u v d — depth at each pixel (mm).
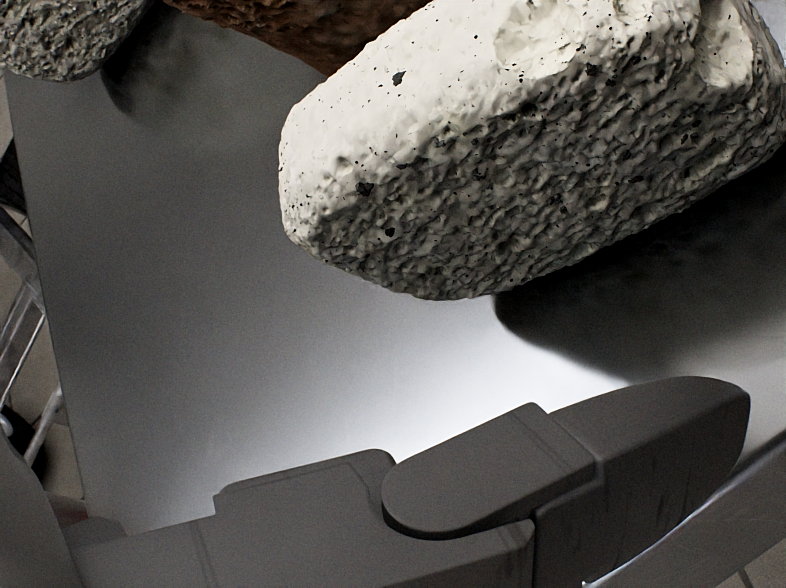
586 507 172
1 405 1739
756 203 260
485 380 296
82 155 446
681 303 266
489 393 294
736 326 256
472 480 168
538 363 287
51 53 429
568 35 220
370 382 321
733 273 259
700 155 246
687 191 257
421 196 250
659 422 177
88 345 410
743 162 251
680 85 226
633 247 278
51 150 462
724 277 261
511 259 276
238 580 156
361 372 324
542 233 266
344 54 325
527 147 238
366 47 247
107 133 438
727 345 256
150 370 384
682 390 184
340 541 161
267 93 382
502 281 285
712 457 187
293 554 160
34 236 453
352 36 318
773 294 252
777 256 253
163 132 415
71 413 406
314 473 171
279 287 354
